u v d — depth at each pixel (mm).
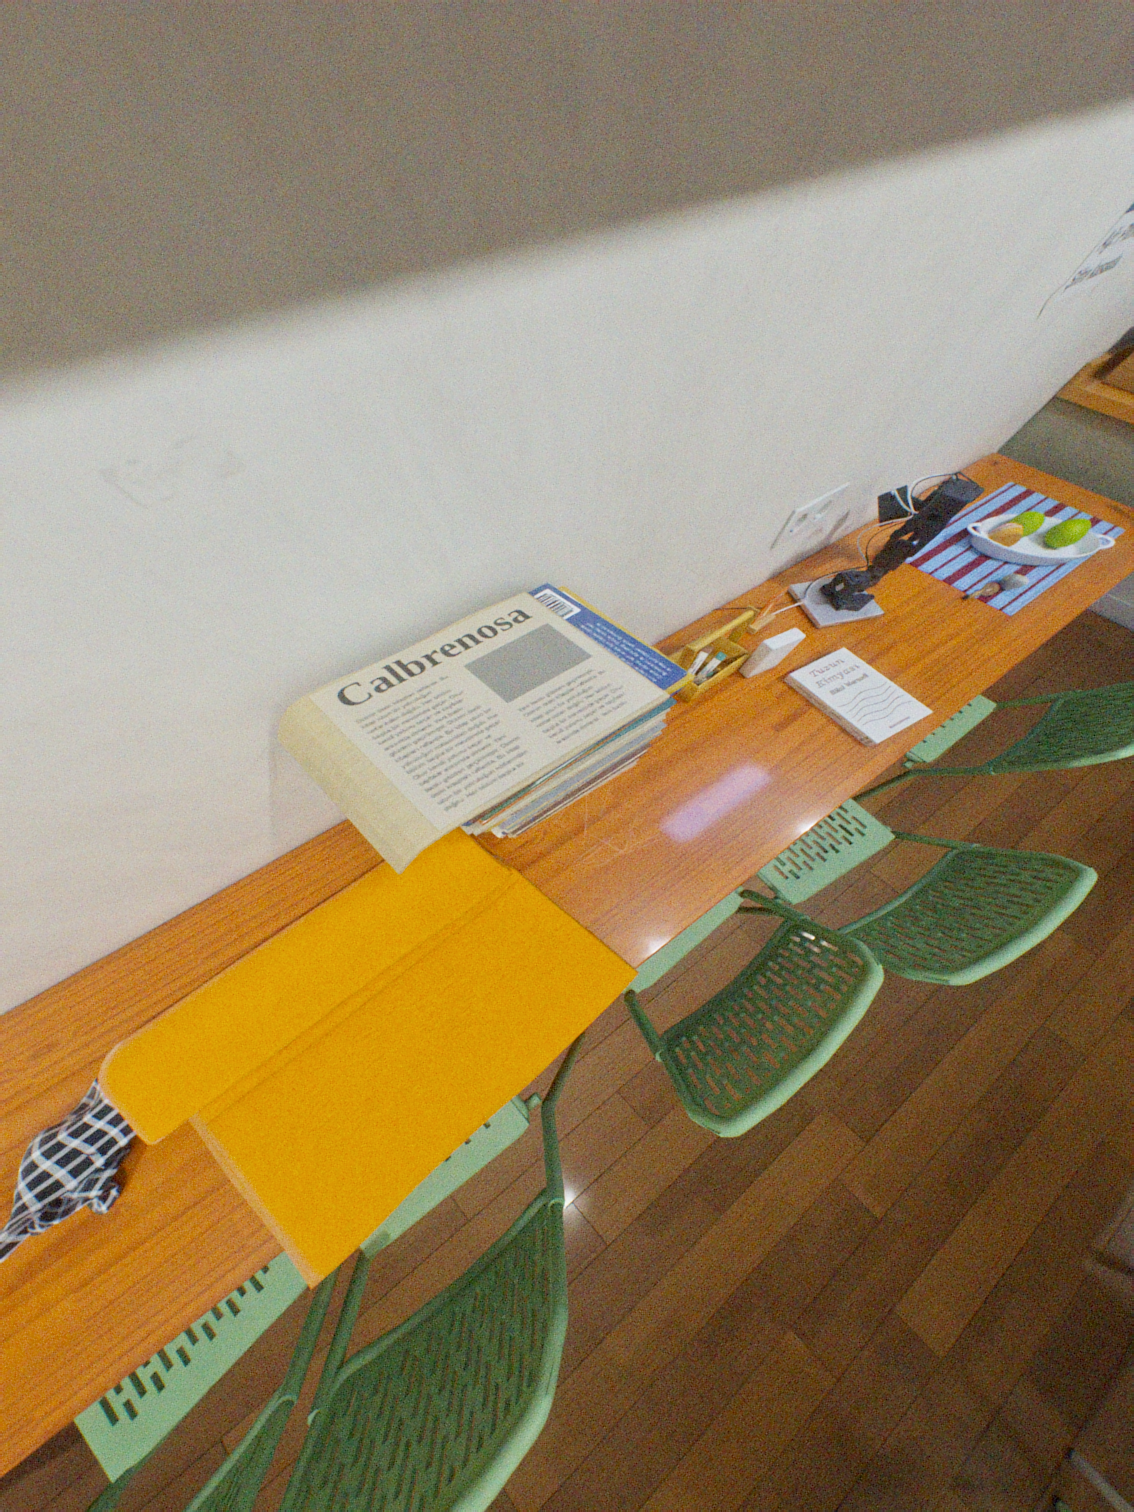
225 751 364
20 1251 438
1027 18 240
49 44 108
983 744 1511
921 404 587
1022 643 791
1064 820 1394
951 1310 921
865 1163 1023
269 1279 631
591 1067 1098
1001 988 1185
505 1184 1000
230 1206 454
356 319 184
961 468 1016
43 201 124
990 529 906
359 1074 502
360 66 135
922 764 1475
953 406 660
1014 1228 977
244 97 128
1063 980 1195
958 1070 1104
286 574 263
